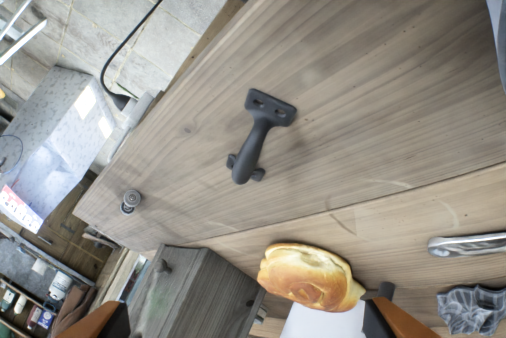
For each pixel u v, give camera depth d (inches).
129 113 36.29
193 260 24.95
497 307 13.23
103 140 95.47
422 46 7.22
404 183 11.23
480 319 14.52
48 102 80.84
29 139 76.25
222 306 24.92
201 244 24.81
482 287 14.66
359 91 9.05
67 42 76.48
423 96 8.28
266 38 8.87
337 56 8.46
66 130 80.74
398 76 8.16
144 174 18.85
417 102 8.51
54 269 137.56
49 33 75.99
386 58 7.91
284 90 10.12
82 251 128.54
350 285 18.23
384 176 11.37
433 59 7.34
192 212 20.52
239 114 11.79
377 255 16.04
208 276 24.49
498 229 10.90
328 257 17.30
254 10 8.31
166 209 21.84
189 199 19.15
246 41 9.20
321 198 13.97
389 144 10.13
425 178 10.61
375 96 8.96
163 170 17.51
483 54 6.56
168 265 26.51
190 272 24.39
